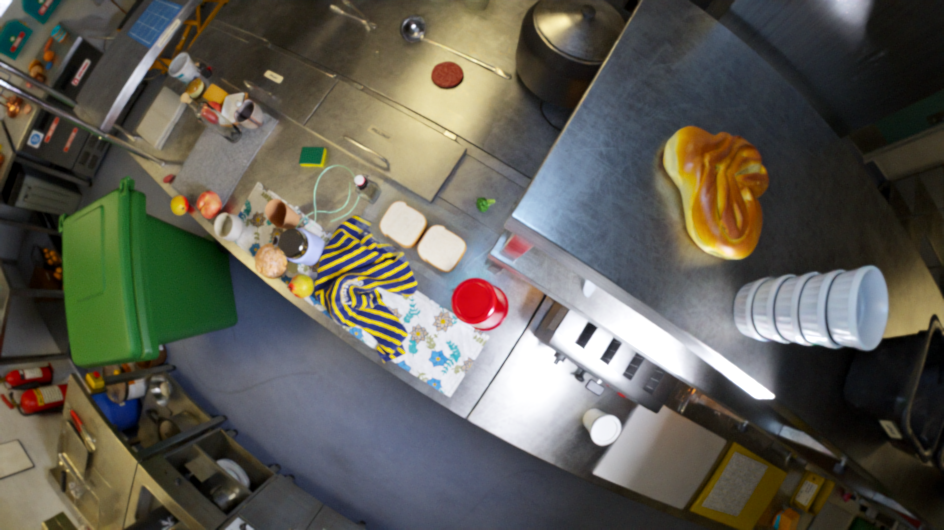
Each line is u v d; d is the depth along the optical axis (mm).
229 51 1221
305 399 1953
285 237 979
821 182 385
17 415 1033
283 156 1168
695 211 350
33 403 1128
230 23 1239
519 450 1930
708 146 341
